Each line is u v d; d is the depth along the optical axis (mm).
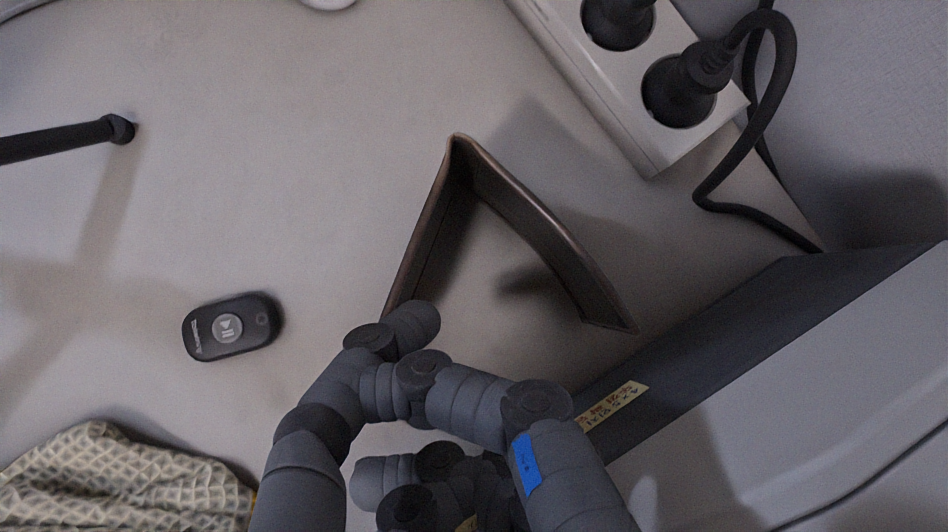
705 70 221
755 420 153
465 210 290
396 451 281
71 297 281
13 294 280
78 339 280
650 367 246
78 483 266
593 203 292
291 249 286
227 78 291
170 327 282
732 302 263
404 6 296
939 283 163
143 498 257
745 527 126
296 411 123
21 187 284
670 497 143
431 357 138
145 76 289
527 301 288
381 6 295
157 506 256
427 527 131
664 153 254
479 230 289
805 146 290
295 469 105
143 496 257
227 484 265
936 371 128
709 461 148
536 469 102
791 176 315
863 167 264
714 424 165
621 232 291
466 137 199
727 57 208
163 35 291
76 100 288
